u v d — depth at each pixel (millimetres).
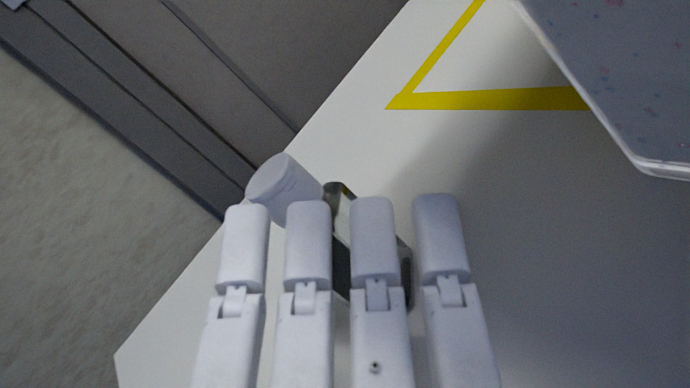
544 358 167
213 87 537
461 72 330
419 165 293
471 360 122
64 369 502
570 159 216
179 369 329
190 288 402
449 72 342
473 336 127
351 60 608
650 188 181
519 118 258
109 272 509
